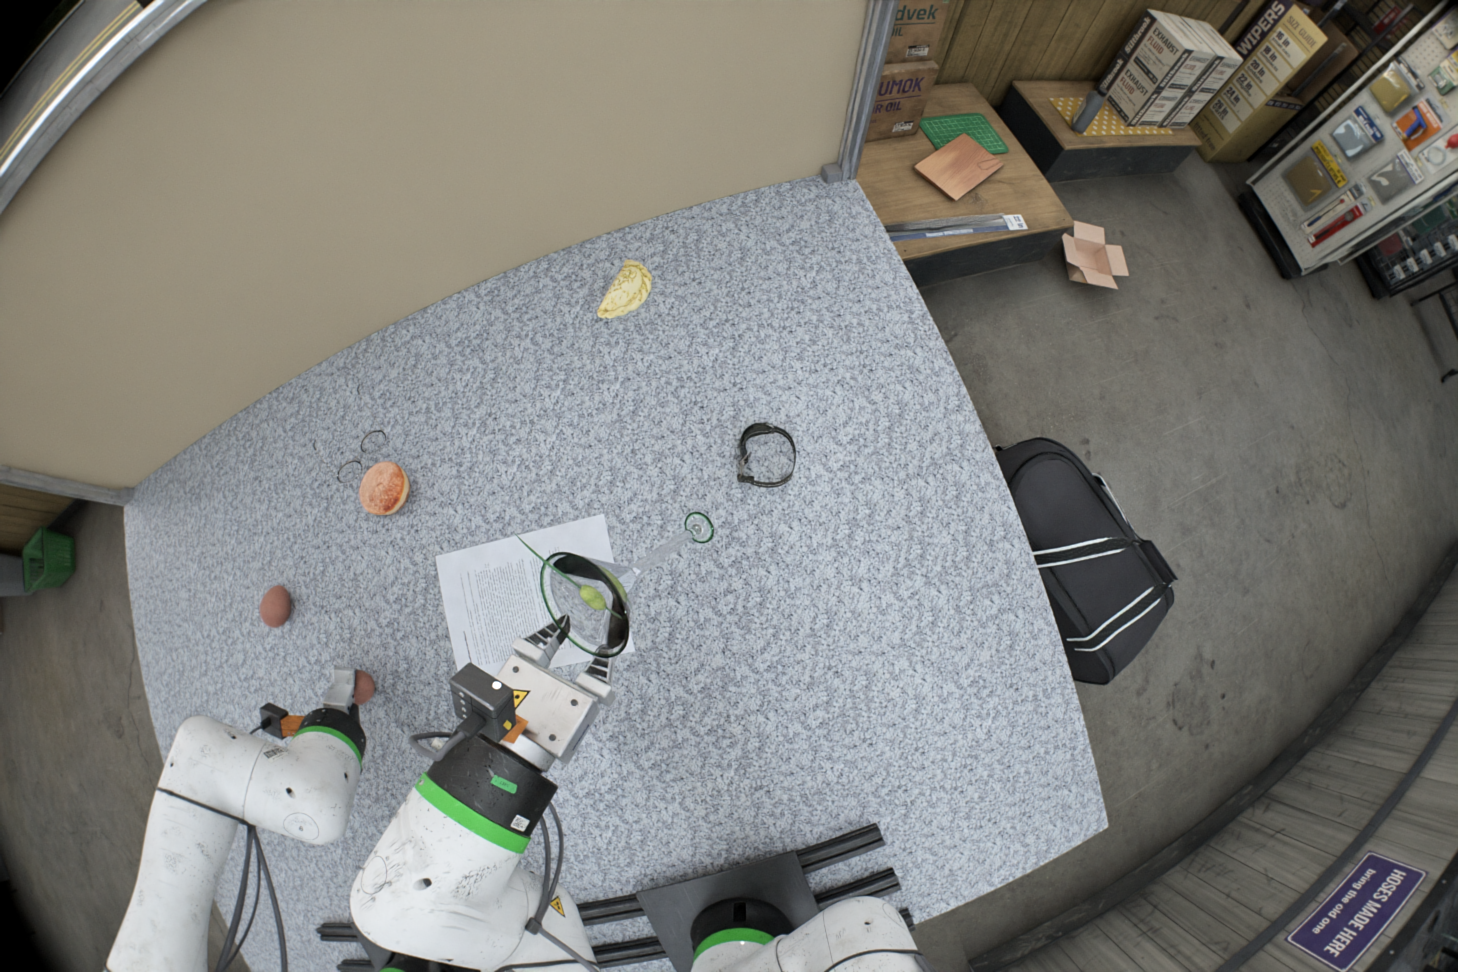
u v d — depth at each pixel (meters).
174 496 0.753
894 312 0.815
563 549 0.749
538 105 0.531
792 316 0.811
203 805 0.308
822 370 0.797
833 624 0.736
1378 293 1.763
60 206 0.232
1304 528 1.582
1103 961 1.049
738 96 0.630
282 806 0.373
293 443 0.773
